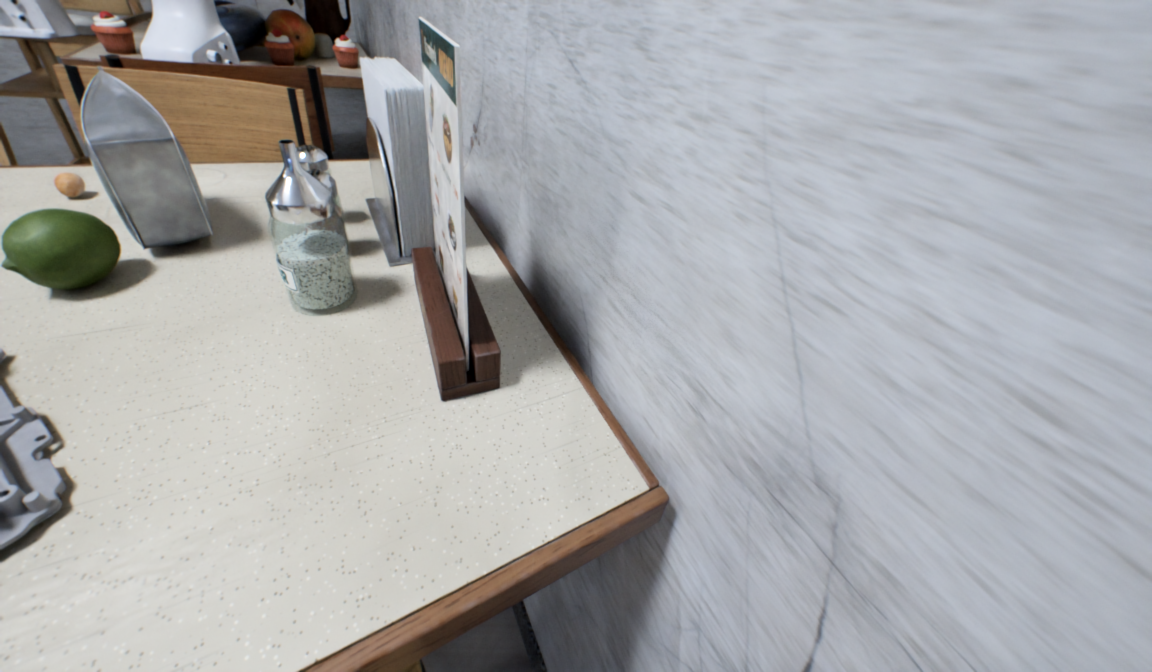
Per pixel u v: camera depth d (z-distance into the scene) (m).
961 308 0.142
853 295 0.172
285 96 0.799
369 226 0.531
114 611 0.201
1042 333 0.126
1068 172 0.116
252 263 0.434
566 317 0.425
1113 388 0.115
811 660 0.223
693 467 0.284
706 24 0.214
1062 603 0.132
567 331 0.428
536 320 0.429
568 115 0.353
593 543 0.265
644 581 0.373
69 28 1.079
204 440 0.275
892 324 0.161
